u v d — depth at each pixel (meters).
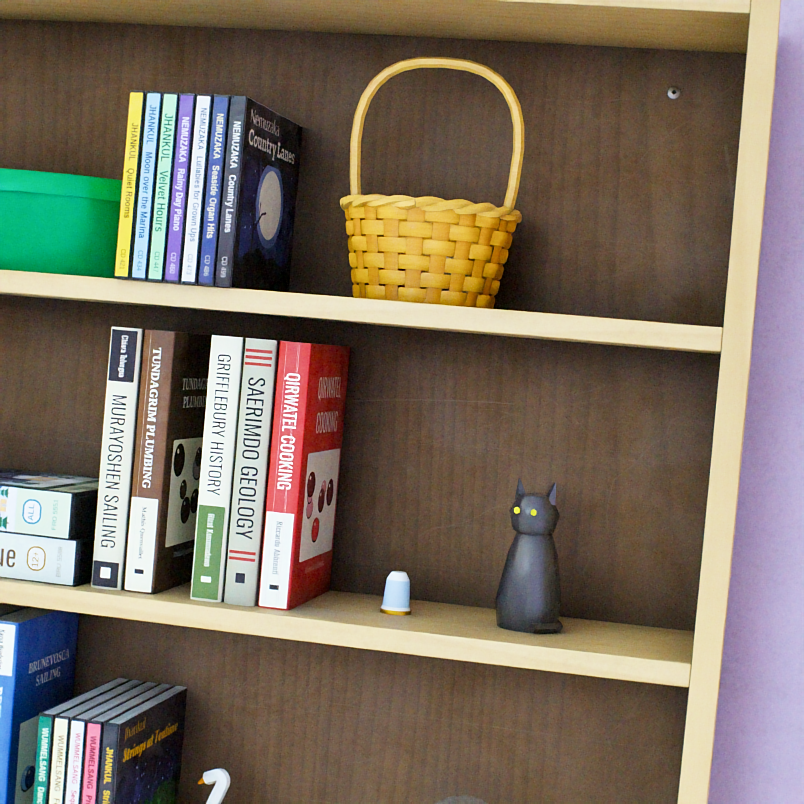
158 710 1.212
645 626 1.200
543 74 1.214
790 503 1.187
